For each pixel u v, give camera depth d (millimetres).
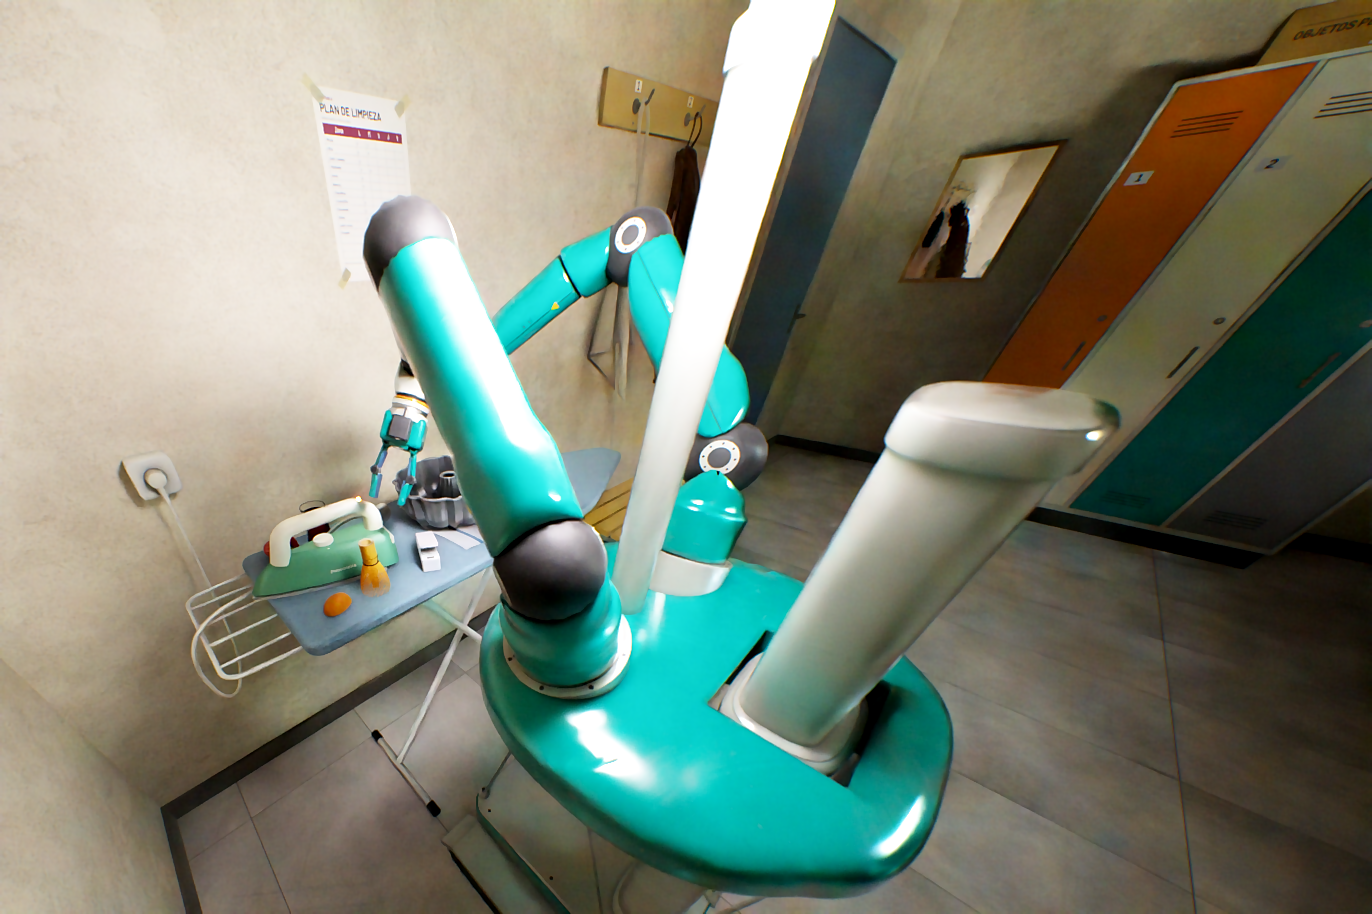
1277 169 1625
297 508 1124
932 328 2741
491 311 1232
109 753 1098
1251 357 1804
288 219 836
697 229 349
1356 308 1623
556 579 360
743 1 1307
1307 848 1121
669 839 374
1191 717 1436
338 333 991
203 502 970
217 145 728
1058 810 1224
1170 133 1741
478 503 377
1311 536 2102
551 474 361
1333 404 1723
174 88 670
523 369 1415
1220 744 1356
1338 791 1229
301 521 742
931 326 2740
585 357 1587
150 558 952
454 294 365
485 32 906
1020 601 1931
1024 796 1259
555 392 1569
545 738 456
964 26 2236
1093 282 2001
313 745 1511
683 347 391
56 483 793
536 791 1123
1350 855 1104
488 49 924
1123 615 1830
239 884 1173
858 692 381
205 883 1179
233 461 971
